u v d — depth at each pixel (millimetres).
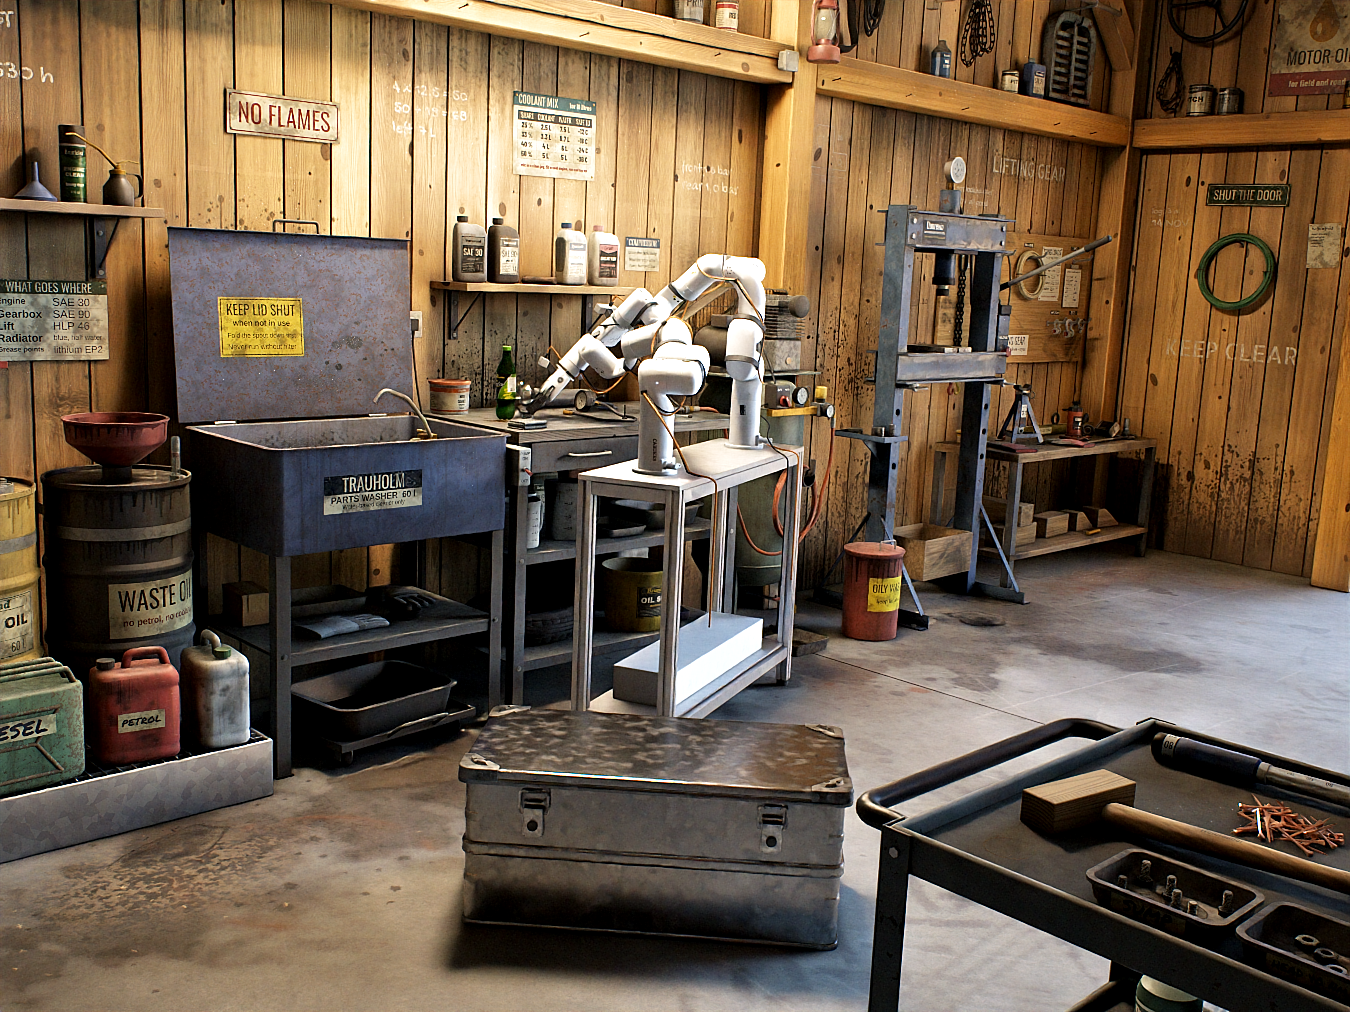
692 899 2790
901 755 3949
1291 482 6712
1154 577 6544
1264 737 4255
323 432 4042
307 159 4025
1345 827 1441
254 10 3844
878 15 5622
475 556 4681
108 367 3717
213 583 4027
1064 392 7212
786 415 4828
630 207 4921
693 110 5061
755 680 4610
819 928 2784
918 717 4298
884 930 1361
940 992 2646
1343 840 1390
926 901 3030
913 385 5359
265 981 2576
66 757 3092
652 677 3813
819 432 5856
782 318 5053
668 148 5007
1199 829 1351
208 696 3305
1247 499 6878
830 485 5965
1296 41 6509
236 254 3845
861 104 5715
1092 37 6751
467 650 4719
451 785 3574
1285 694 4723
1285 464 6726
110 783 3155
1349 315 6276
